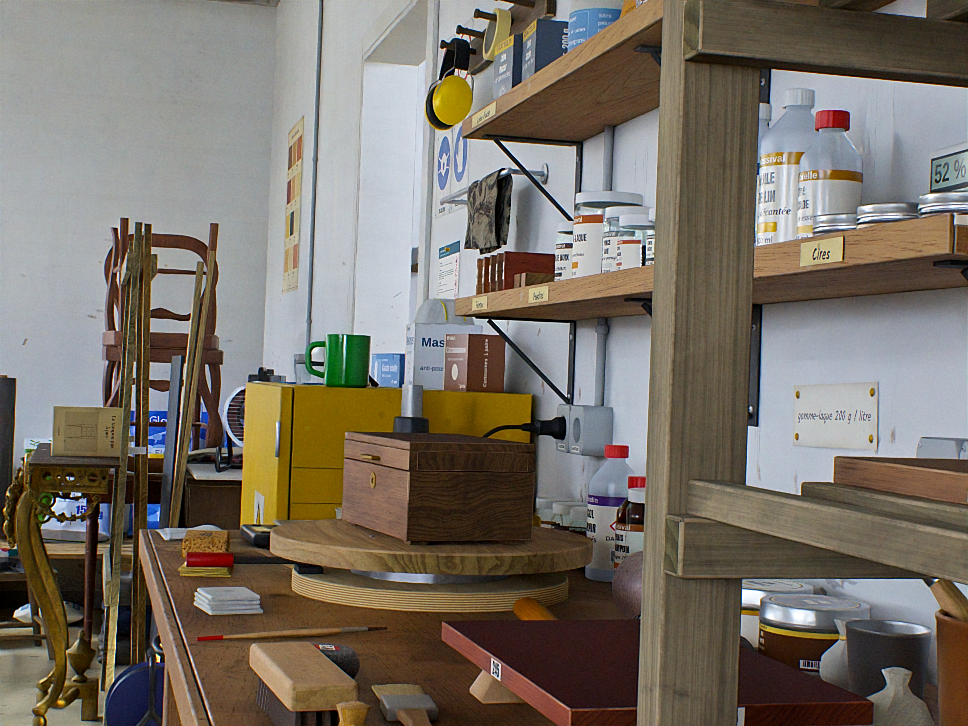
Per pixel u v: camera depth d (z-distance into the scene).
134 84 6.931
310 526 1.900
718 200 0.767
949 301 1.419
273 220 6.891
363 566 1.680
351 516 1.912
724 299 0.768
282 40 6.821
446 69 3.224
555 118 2.298
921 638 1.235
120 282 5.414
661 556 0.761
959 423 1.395
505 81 2.456
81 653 4.685
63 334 6.852
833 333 1.639
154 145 6.954
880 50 0.766
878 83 1.565
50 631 4.460
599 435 2.311
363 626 1.580
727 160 0.768
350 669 1.276
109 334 5.481
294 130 6.245
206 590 1.661
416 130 5.018
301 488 2.567
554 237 2.652
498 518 1.765
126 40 6.921
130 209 6.927
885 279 1.334
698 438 0.764
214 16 7.022
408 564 1.668
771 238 1.506
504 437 2.658
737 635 0.770
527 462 1.779
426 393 2.622
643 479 1.930
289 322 6.186
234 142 7.046
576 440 2.350
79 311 6.870
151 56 6.950
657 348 0.778
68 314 6.858
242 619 1.595
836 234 1.231
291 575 1.951
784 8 0.752
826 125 1.435
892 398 1.513
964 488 0.651
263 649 1.184
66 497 5.040
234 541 2.307
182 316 5.913
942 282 1.345
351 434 1.925
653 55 1.788
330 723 1.078
